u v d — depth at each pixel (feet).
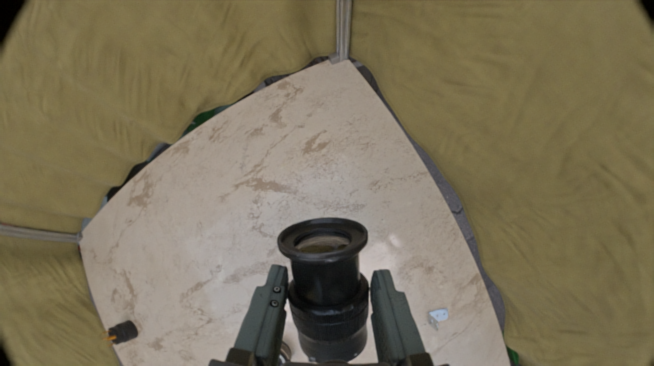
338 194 1.165
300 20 0.943
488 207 0.911
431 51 0.696
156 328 1.021
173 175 1.203
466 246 1.103
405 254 1.105
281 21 0.884
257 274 1.097
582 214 0.392
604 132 0.235
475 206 1.018
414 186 1.167
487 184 0.860
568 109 0.320
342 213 1.148
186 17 0.587
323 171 1.188
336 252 0.374
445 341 1.006
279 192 1.172
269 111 1.260
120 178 1.157
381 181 1.174
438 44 0.639
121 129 0.891
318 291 0.410
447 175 1.128
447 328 1.021
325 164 1.195
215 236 1.134
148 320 1.029
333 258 0.373
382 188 1.168
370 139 1.217
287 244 0.445
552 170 0.479
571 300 0.446
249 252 1.118
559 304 0.523
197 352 1.002
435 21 0.581
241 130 1.242
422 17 0.624
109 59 0.492
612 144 0.220
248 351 0.241
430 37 0.656
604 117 0.216
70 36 0.227
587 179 0.344
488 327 1.005
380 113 1.246
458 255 1.096
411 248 1.110
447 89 0.736
